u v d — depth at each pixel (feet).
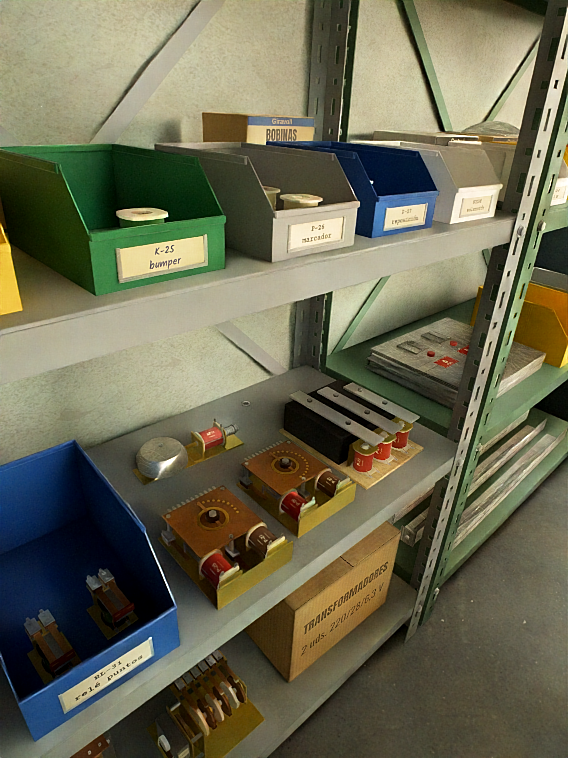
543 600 3.776
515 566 4.061
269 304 1.274
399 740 2.876
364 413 2.569
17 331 0.874
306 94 2.650
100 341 0.992
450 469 2.691
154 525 2.123
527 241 2.228
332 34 2.567
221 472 2.450
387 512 2.324
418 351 3.462
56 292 1.025
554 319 3.577
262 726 2.562
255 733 2.531
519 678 3.229
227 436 2.630
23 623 1.683
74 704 1.417
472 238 1.869
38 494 1.945
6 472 1.819
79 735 1.420
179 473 2.428
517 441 4.946
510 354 3.522
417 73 3.175
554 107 1.902
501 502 4.164
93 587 1.658
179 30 2.053
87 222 1.475
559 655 3.380
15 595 1.778
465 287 4.786
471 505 4.105
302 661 2.759
